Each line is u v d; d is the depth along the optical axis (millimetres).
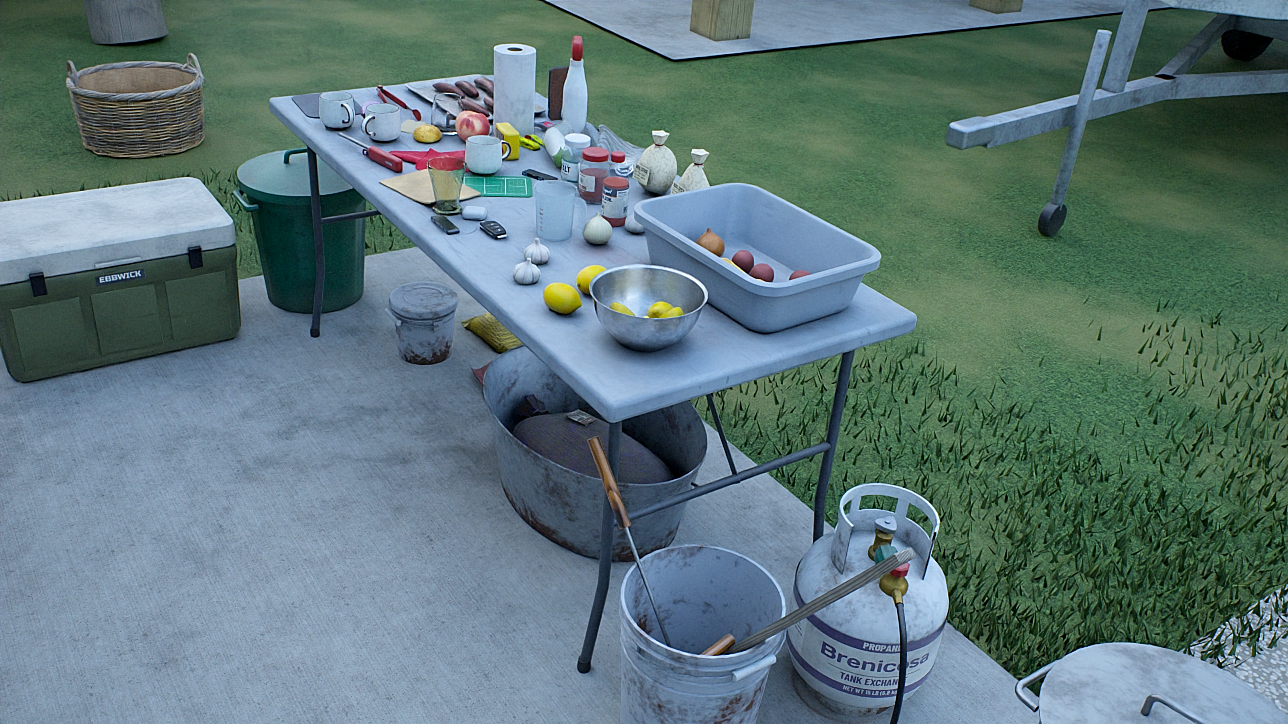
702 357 2074
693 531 2805
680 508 2646
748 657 1959
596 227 2435
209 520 2695
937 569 2254
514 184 2737
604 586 2268
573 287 2283
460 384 3318
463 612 2492
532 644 2424
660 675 1979
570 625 2483
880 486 2257
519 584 2586
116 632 2360
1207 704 1421
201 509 2728
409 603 2504
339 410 3148
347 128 2998
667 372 2017
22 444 2897
